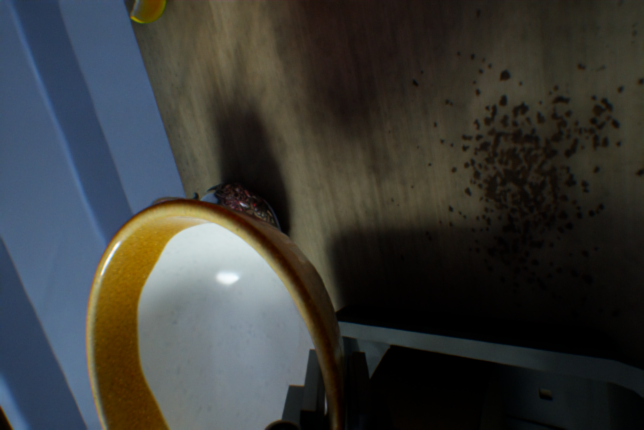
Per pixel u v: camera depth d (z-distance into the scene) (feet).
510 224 0.578
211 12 0.841
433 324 0.654
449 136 0.595
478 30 0.522
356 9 0.624
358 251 0.795
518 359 0.489
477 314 0.666
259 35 0.774
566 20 0.459
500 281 0.619
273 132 0.840
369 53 0.635
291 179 0.853
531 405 0.650
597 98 0.464
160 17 0.963
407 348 0.789
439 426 0.581
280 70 0.769
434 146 0.616
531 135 0.521
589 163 0.491
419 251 0.700
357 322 0.666
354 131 0.704
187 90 0.991
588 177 0.497
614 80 0.449
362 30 0.629
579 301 0.553
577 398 0.595
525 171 0.541
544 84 0.494
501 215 0.584
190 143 1.064
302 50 0.719
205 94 0.949
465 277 0.657
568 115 0.487
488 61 0.526
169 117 1.088
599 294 0.533
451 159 0.605
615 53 0.441
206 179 1.072
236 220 0.362
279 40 0.746
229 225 0.363
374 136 0.681
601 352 0.432
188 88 0.986
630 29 0.426
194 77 0.955
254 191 0.951
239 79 0.854
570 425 0.617
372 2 0.603
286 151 0.834
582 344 0.503
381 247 0.753
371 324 0.645
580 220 0.518
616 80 0.448
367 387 0.362
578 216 0.517
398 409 0.644
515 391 0.661
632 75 0.437
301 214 0.869
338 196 0.781
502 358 0.504
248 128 0.888
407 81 0.609
